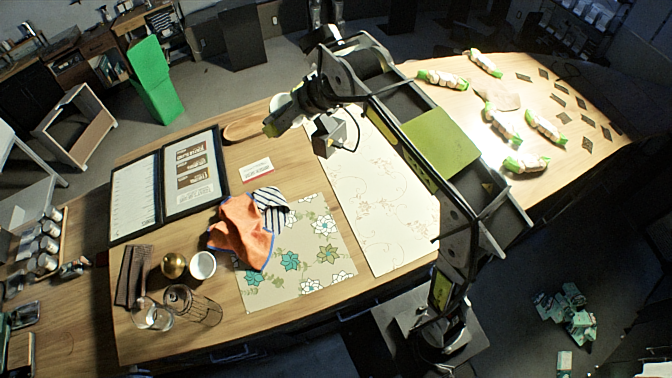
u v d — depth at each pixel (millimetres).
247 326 633
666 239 1429
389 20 2873
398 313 643
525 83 1136
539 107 1048
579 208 1832
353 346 1417
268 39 3059
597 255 1612
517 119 1000
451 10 2984
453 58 1209
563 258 1628
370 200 815
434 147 293
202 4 2737
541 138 949
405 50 2878
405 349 595
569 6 2185
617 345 1244
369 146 917
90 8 2066
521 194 819
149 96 2023
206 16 2634
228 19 2222
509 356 1329
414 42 2982
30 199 1662
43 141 1821
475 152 296
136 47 1640
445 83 1076
